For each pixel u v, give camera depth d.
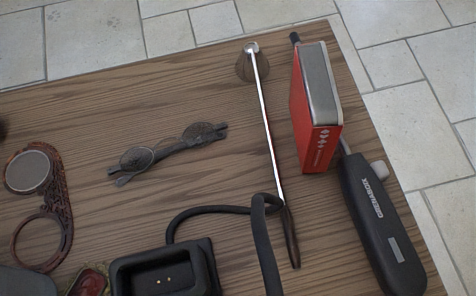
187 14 1.476
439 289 0.305
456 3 1.440
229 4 1.487
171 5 1.498
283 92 0.385
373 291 0.307
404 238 0.302
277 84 0.389
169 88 0.393
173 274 0.304
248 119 0.375
